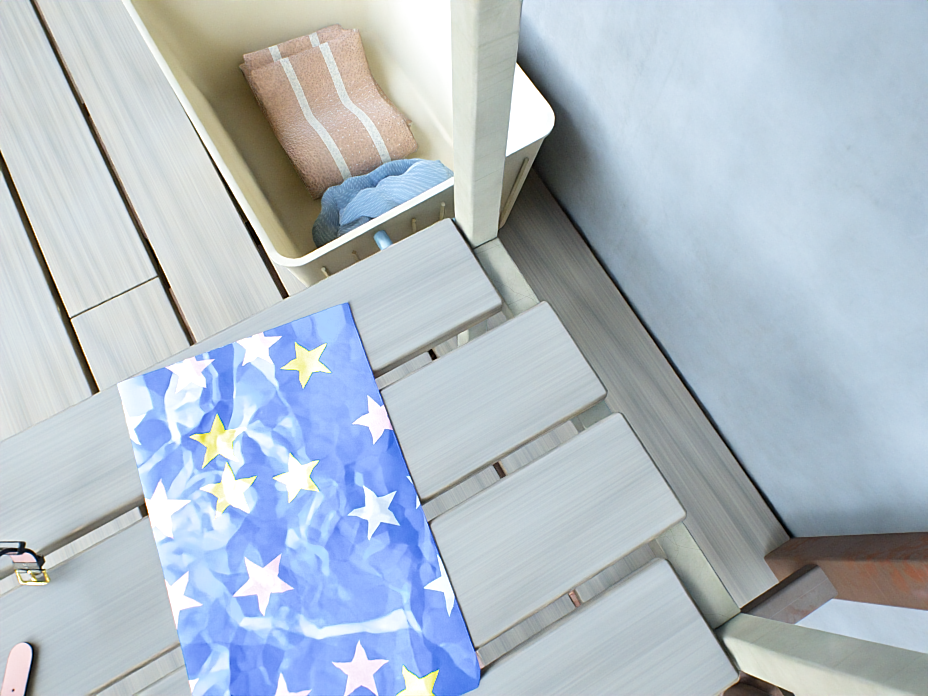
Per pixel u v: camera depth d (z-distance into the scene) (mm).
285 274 720
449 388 373
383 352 380
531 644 334
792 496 612
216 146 555
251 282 717
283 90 733
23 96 789
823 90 360
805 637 276
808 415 524
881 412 445
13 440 362
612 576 626
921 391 403
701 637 334
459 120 310
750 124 423
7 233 732
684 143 496
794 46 363
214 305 708
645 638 334
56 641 331
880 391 436
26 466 358
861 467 495
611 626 335
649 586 341
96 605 336
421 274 395
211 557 343
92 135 775
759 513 646
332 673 326
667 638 334
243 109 780
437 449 363
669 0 435
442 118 761
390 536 347
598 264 728
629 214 629
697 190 511
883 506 494
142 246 729
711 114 453
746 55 398
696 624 336
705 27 417
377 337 383
